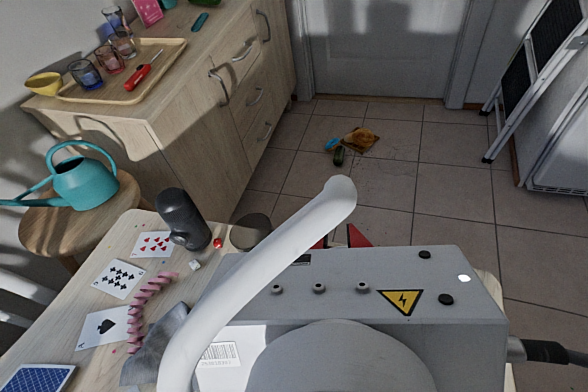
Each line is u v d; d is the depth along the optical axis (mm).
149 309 632
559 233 1429
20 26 1045
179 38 1172
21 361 608
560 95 1319
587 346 1174
